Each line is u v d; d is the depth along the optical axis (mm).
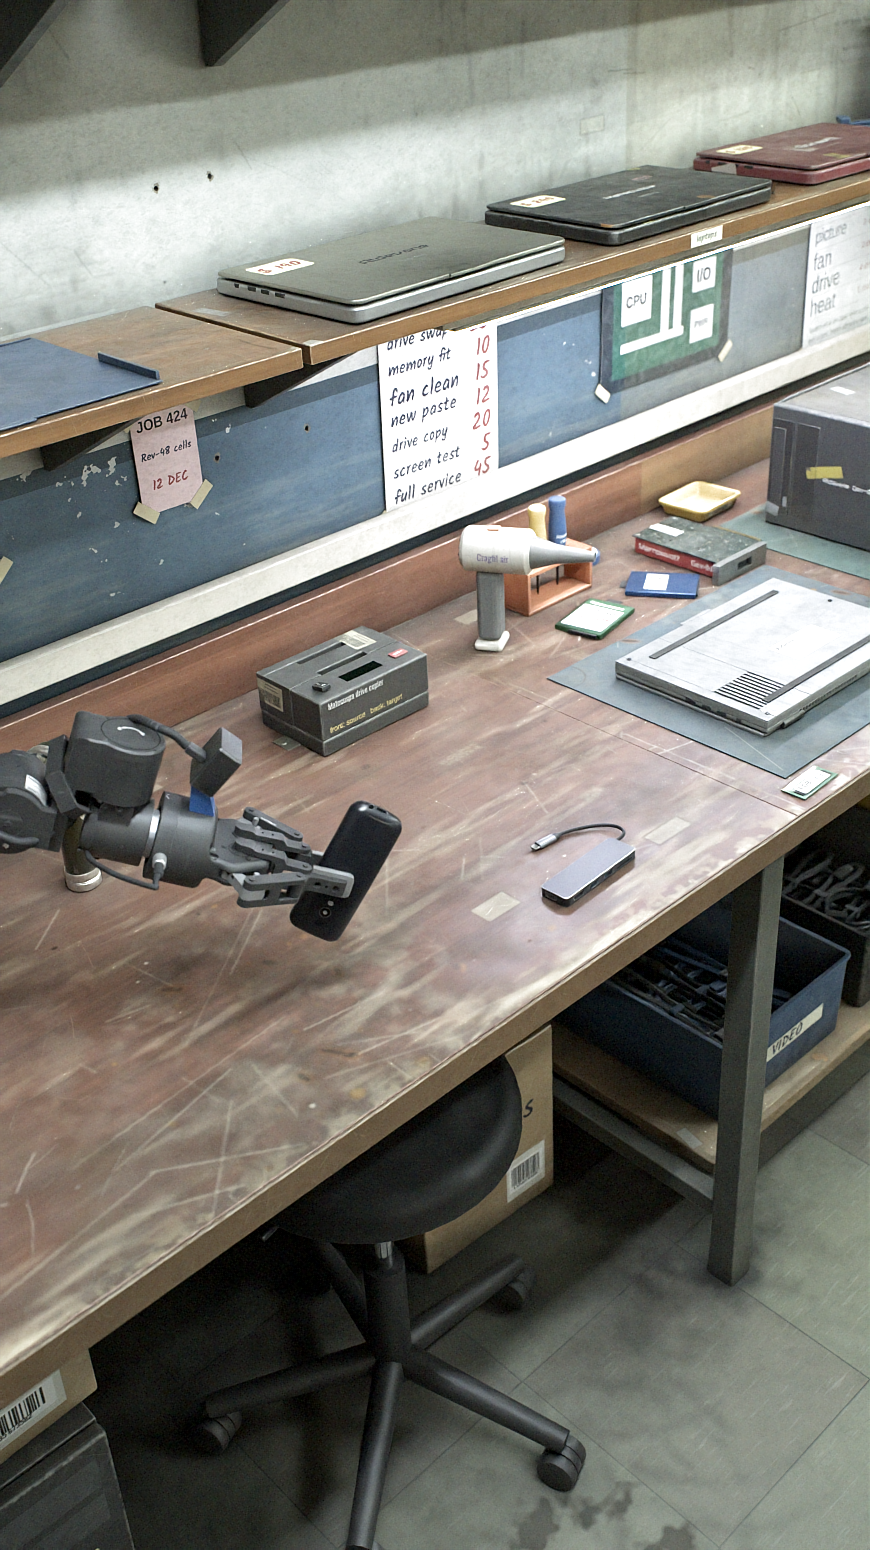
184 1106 1277
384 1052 1322
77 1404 1443
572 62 1947
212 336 1512
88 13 1483
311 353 1474
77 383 1380
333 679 1772
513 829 1614
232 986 1410
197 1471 1818
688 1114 2075
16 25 1324
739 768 1698
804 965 2207
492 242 1694
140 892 1546
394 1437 1843
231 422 1771
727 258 2304
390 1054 1320
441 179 1864
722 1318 1969
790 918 2268
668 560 2183
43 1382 1395
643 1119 2073
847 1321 1957
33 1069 1325
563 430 2186
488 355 2021
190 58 1574
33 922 1510
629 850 1550
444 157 1855
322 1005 1380
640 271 1811
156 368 1425
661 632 1995
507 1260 1965
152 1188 1200
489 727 1804
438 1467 1807
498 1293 1987
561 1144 2243
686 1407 1861
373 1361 1809
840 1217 2103
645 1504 1756
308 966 1430
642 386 2276
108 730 1214
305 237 1753
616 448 2247
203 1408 1826
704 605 2059
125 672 1772
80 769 1204
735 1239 1962
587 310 2132
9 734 1681
